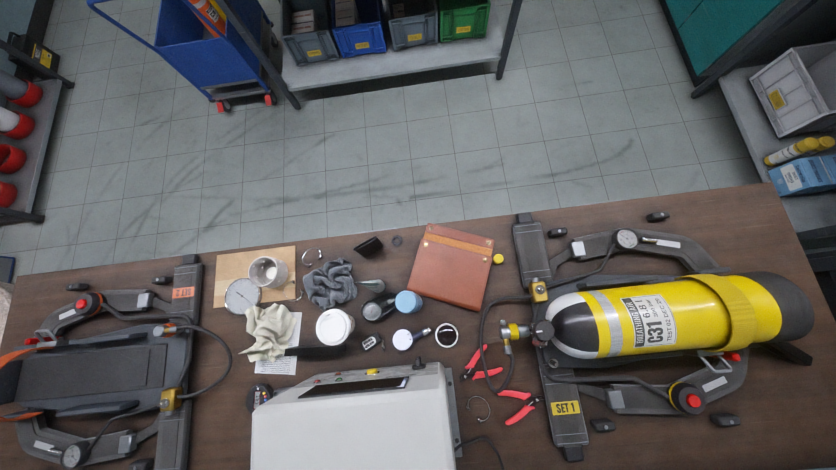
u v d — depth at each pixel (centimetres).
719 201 86.9
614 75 199.0
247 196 198.9
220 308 91.1
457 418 78.0
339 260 88.3
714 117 186.0
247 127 212.7
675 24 192.8
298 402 55.8
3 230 207.9
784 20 138.4
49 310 95.5
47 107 219.5
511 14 159.6
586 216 88.9
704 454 72.3
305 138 206.5
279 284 89.0
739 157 178.4
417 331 84.7
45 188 213.8
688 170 179.0
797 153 142.9
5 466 84.8
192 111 220.2
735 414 73.8
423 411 52.7
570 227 88.5
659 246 82.1
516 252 87.3
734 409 74.0
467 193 186.8
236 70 182.5
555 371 77.1
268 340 83.9
